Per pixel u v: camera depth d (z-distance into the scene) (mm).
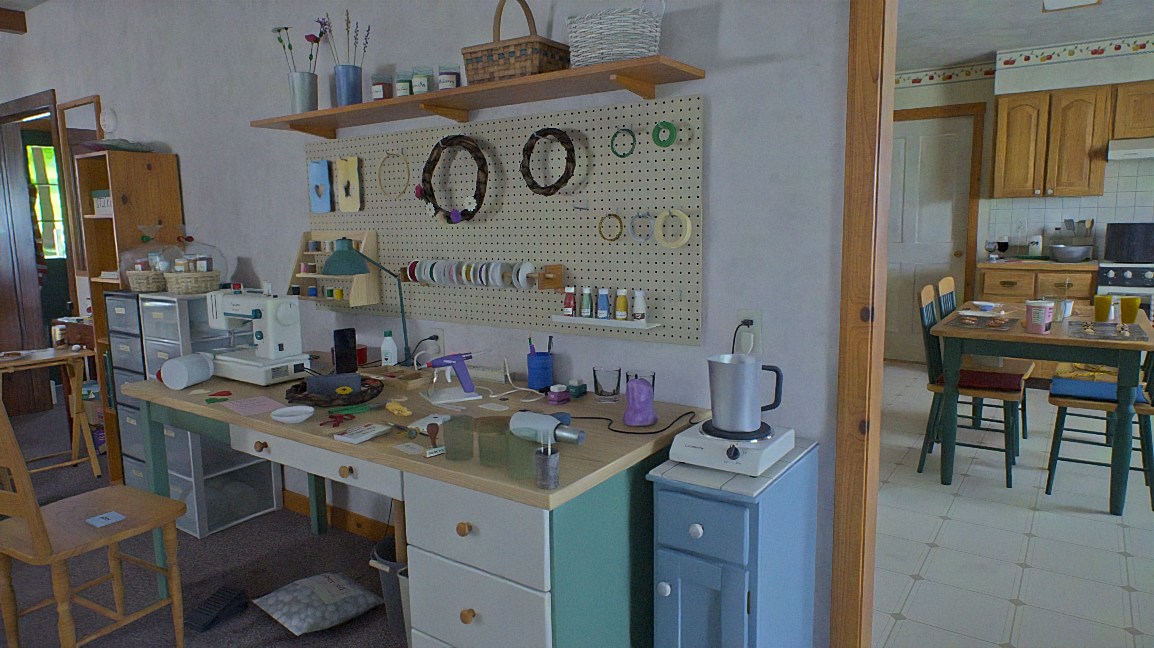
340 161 2713
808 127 1756
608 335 2139
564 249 2194
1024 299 5122
